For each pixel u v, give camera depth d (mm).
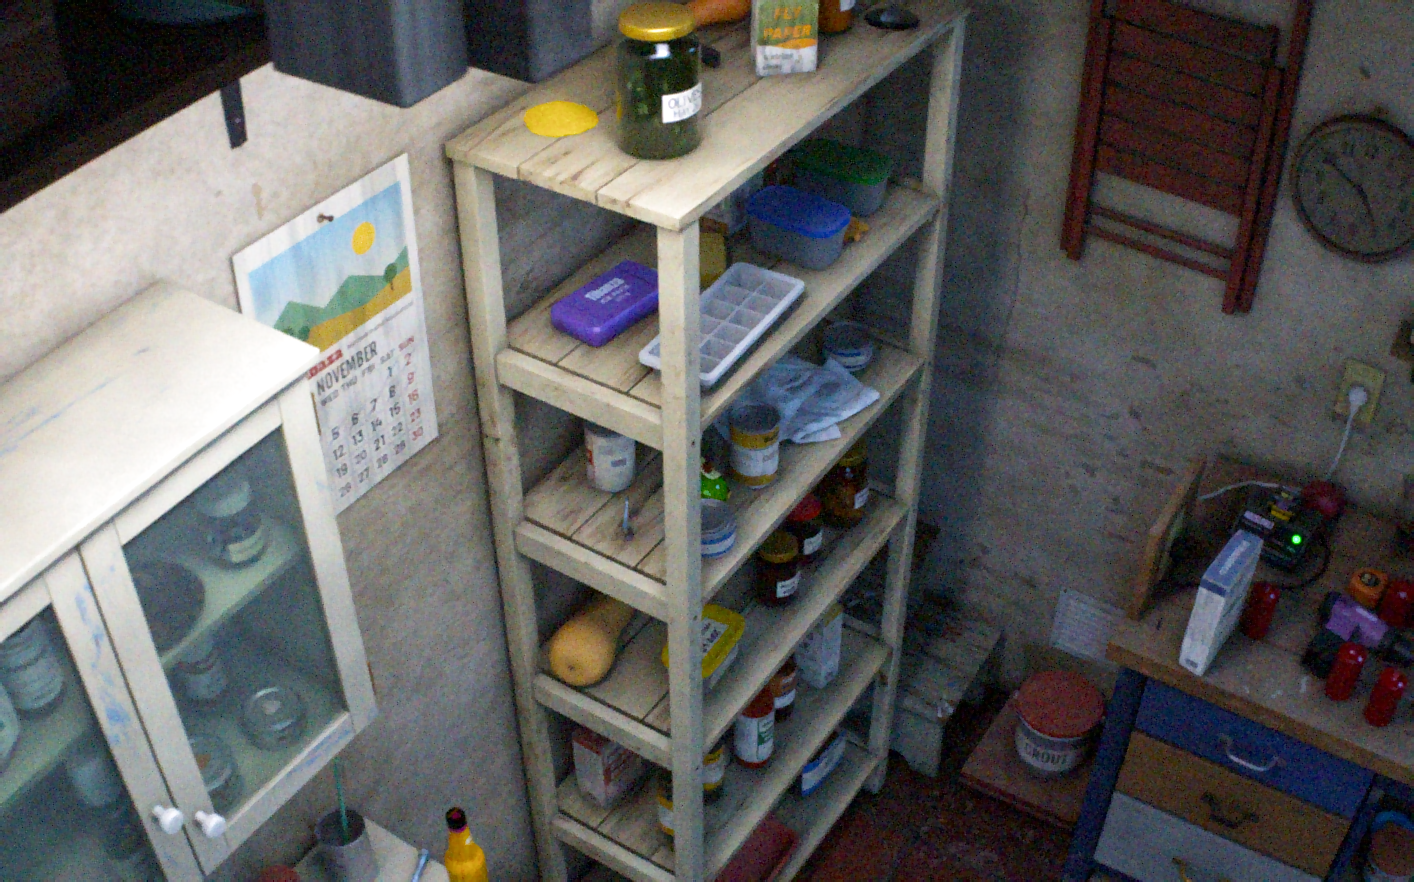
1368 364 2581
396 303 1911
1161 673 2454
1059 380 3006
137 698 1401
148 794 1458
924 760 3358
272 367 1425
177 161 1516
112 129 1024
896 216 2352
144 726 1424
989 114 2764
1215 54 2405
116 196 1461
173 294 1526
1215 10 2393
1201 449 2896
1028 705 3255
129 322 1488
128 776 1423
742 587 2644
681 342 1842
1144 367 2872
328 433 1885
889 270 3099
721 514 2228
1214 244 2640
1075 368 2968
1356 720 2330
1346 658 2311
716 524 2215
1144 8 2433
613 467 2298
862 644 3049
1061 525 3206
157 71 1082
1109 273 2804
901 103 2860
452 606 2282
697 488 2014
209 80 1087
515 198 2057
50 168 988
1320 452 2738
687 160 1825
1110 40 2509
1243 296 2639
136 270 1521
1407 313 2481
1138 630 2500
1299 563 2593
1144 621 2516
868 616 3160
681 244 1755
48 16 972
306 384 1468
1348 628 2422
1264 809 2506
